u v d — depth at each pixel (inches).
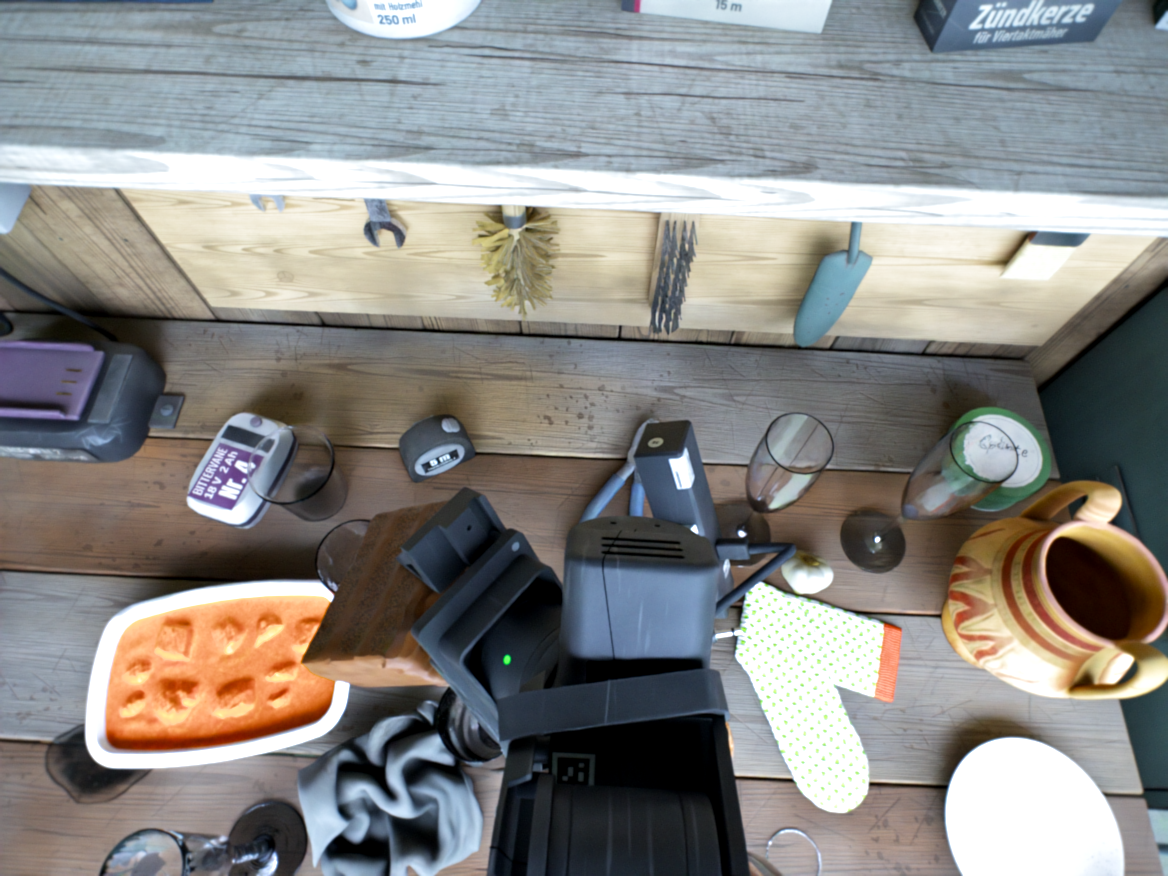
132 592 26.93
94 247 28.41
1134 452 28.24
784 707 25.38
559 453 29.82
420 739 23.66
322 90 12.45
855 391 31.38
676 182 11.79
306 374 31.27
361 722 25.07
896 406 31.08
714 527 15.51
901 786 24.49
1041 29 13.00
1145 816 24.17
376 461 29.50
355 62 12.79
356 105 12.30
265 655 24.89
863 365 31.98
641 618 9.58
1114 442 29.36
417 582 14.45
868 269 24.16
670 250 23.69
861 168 11.85
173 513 28.34
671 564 9.47
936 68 13.00
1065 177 11.84
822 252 25.58
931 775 24.62
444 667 12.87
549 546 28.03
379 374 31.33
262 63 12.73
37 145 11.75
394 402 30.73
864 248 25.28
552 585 13.78
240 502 26.93
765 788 24.36
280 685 24.46
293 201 24.44
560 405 30.81
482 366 31.60
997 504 28.32
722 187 11.85
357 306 29.88
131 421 28.71
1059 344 31.48
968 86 12.80
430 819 23.59
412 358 31.72
